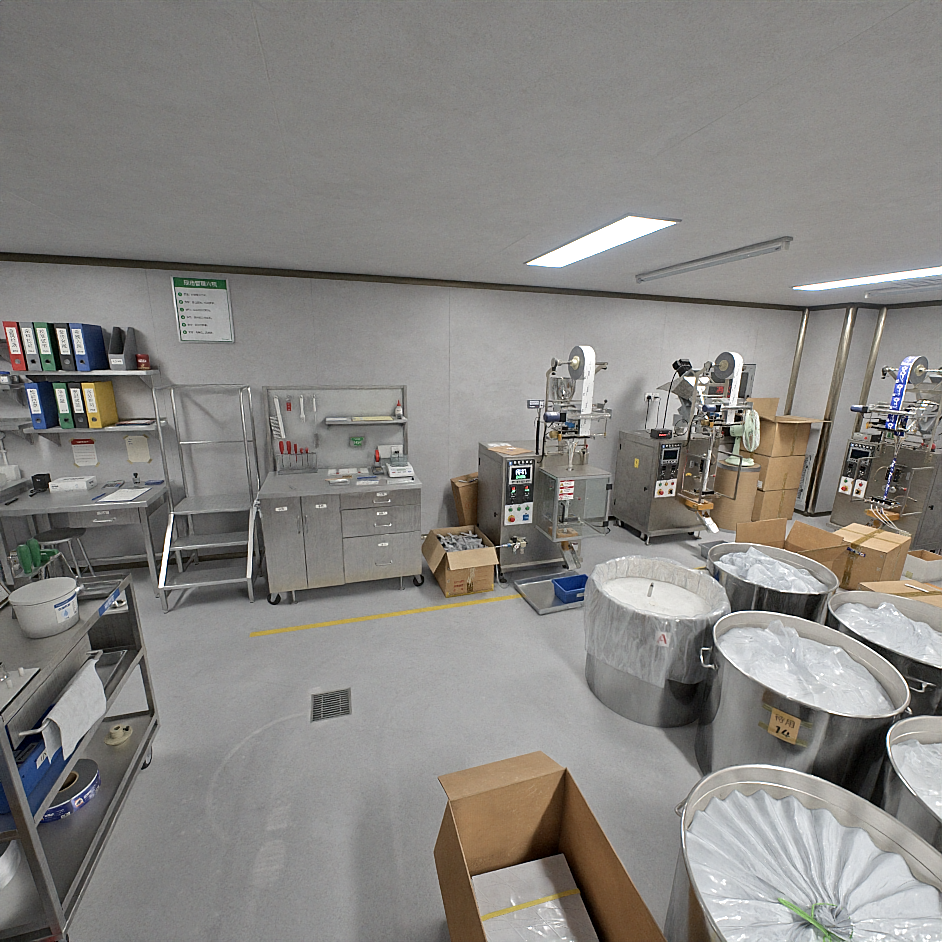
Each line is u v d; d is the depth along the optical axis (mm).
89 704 1319
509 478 3331
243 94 1132
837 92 1068
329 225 2286
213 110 1208
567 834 1444
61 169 1606
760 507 4922
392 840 1642
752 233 2271
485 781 1416
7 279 3035
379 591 3399
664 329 4650
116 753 1745
